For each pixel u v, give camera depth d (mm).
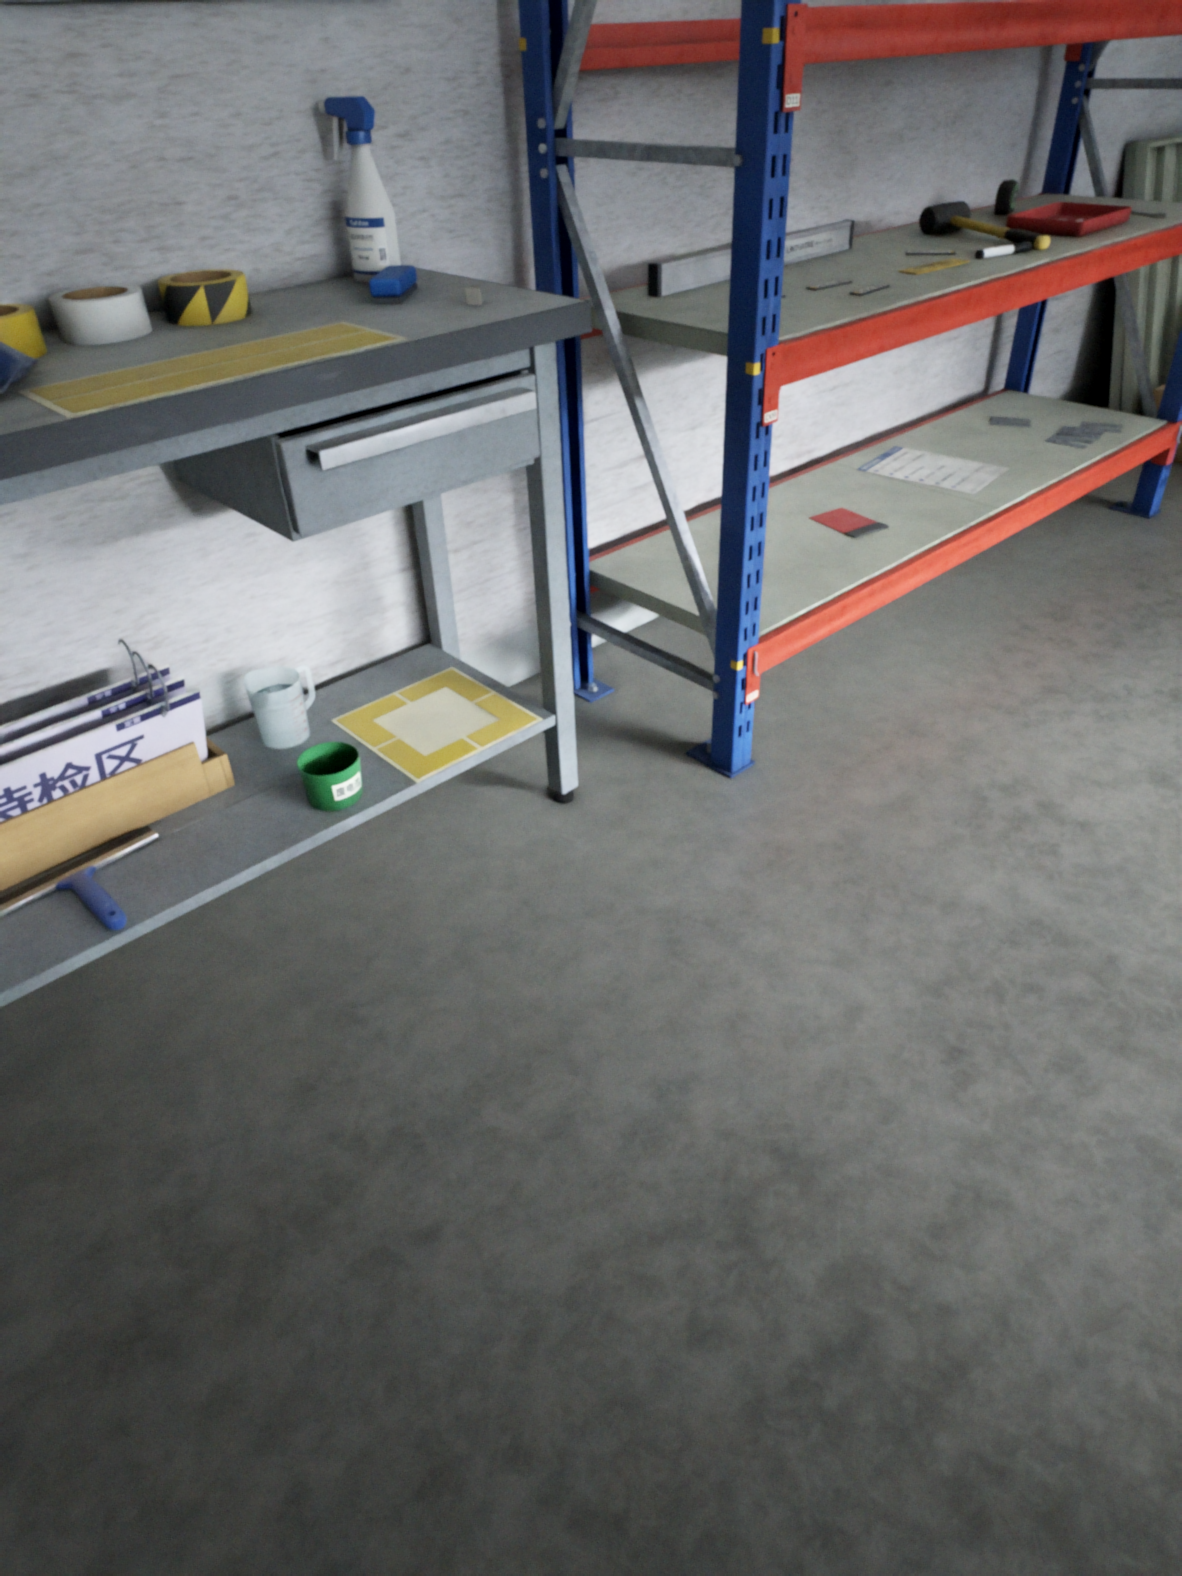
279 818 1580
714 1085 1397
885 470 2526
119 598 1613
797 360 1595
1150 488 2865
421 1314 1160
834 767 1983
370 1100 1397
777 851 1788
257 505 1358
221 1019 1523
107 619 1614
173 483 1596
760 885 1719
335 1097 1403
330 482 1304
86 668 1623
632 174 1932
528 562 2159
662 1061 1433
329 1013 1525
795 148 2183
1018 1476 1012
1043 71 2654
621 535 2313
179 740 1558
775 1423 1058
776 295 1508
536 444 1501
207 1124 1375
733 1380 1092
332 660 1929
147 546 1609
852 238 2171
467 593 2082
